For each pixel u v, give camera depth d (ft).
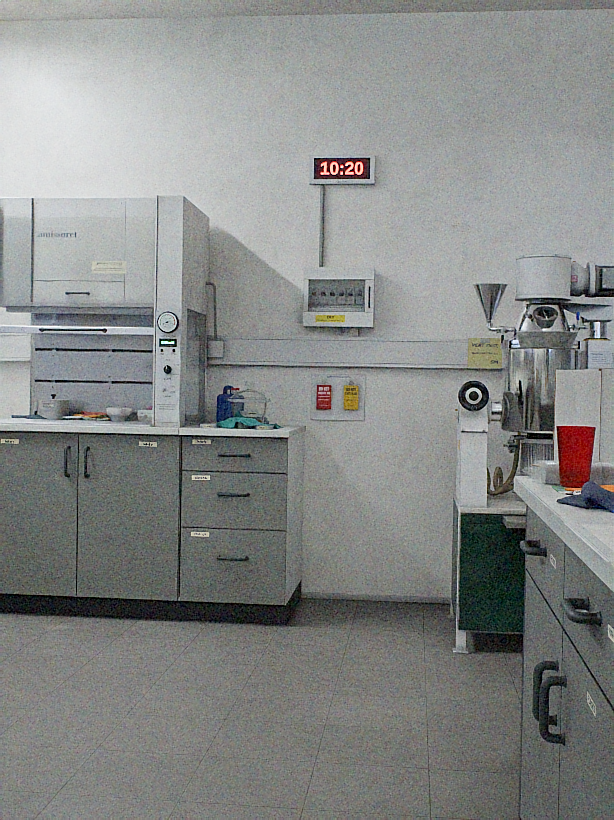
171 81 17.260
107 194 17.418
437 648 13.978
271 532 14.992
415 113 16.841
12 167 17.584
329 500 17.128
